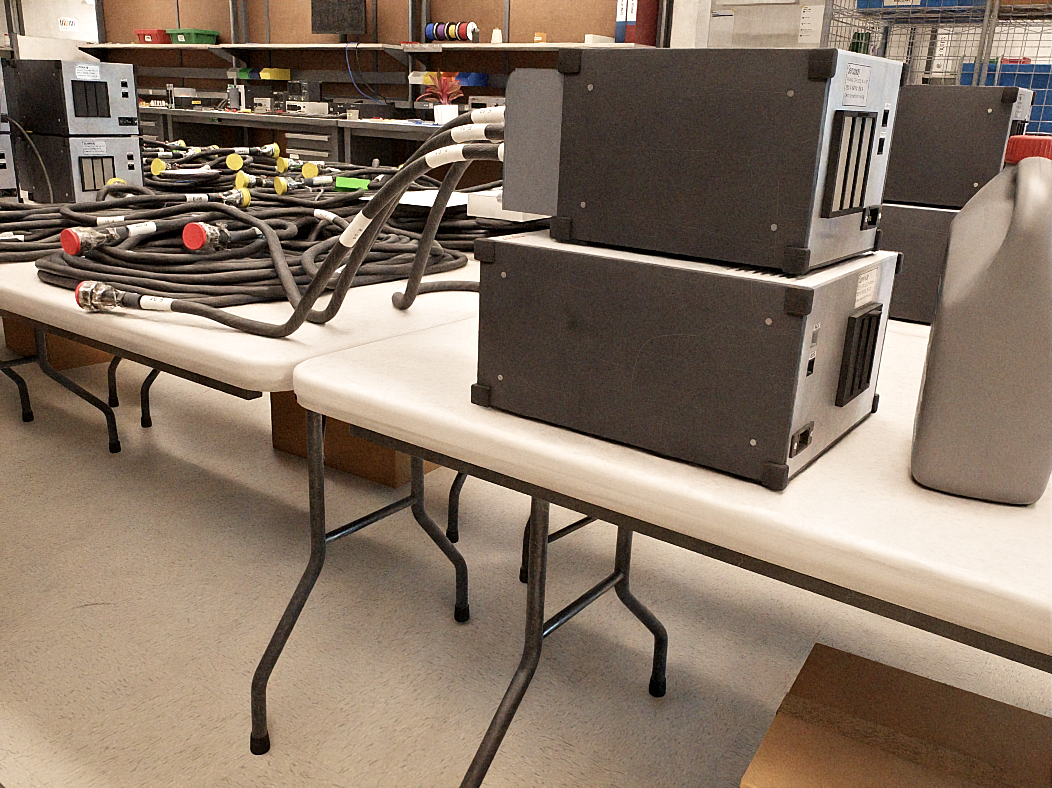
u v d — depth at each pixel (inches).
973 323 28.62
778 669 70.41
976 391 29.04
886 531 27.88
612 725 63.26
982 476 29.70
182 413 120.23
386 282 61.93
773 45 296.58
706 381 30.93
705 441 31.49
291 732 61.23
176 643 70.48
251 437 112.93
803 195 28.77
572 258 33.02
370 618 74.95
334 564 83.31
